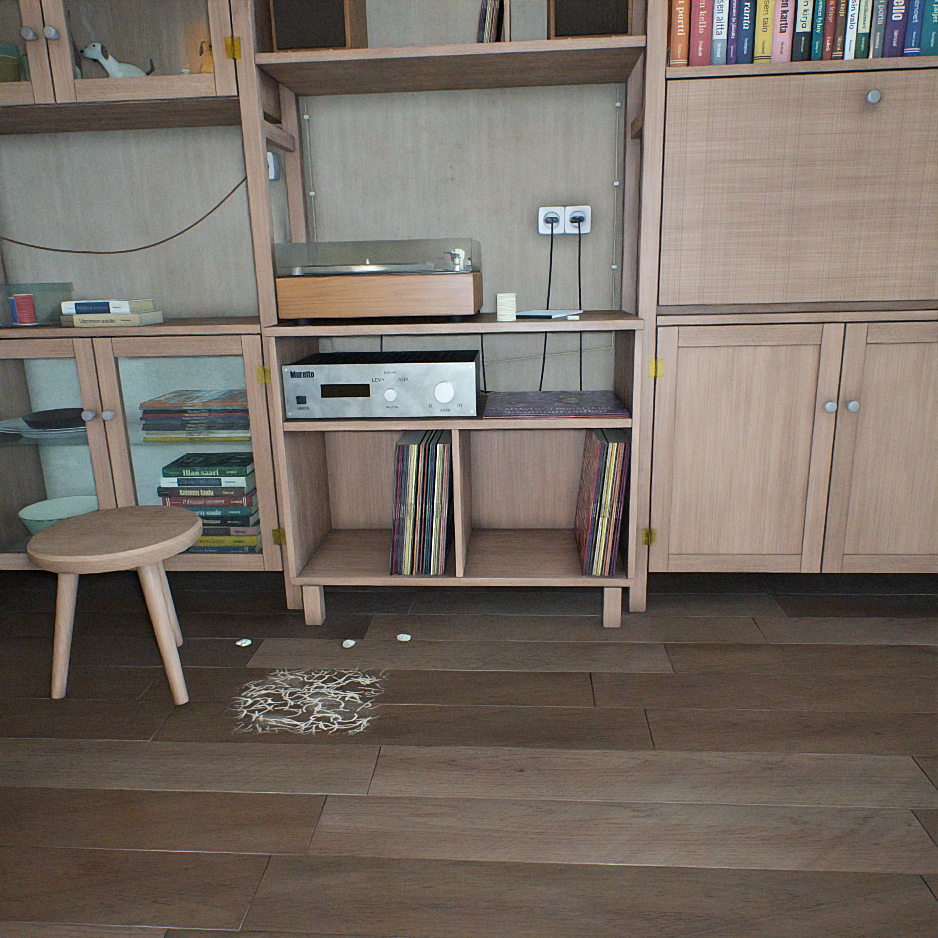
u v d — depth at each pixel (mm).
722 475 1734
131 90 1602
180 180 1960
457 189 1920
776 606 1839
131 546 1369
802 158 1549
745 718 1393
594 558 1739
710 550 1782
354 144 1909
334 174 1931
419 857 1084
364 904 1006
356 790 1227
